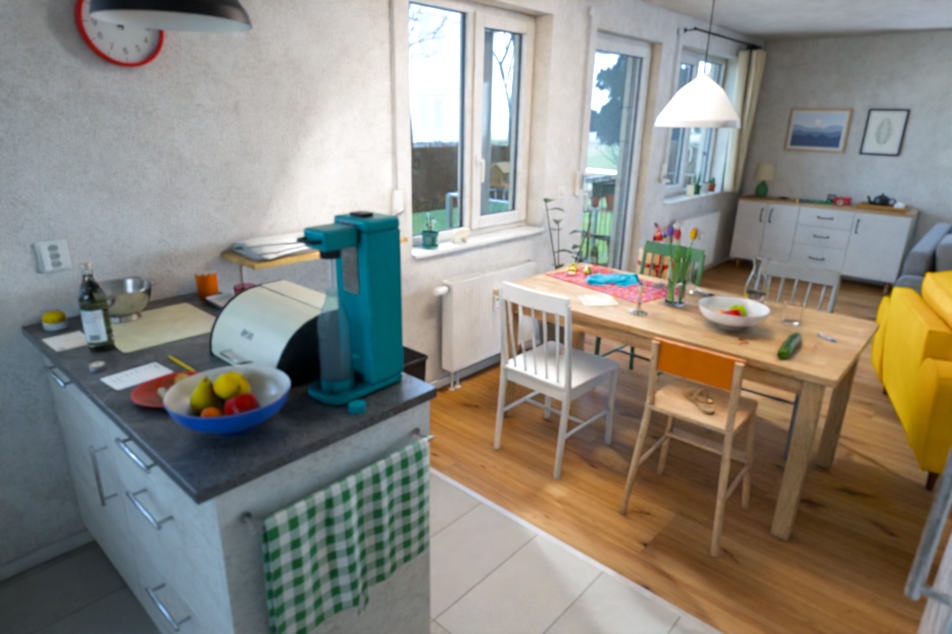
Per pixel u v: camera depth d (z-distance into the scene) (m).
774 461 2.916
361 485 1.405
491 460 2.872
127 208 2.115
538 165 3.955
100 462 1.800
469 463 2.844
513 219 3.988
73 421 1.930
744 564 2.235
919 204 5.775
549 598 2.057
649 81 4.858
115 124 2.027
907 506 2.595
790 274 3.151
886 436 3.172
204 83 2.211
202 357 1.745
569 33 3.787
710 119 2.429
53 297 2.009
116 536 1.888
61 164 1.939
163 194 2.194
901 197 5.858
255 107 2.376
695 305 2.868
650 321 2.628
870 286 6.087
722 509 2.224
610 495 2.626
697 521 2.468
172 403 1.319
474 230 3.747
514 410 3.308
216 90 2.249
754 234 6.471
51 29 1.839
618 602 2.047
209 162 2.292
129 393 1.515
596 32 4.005
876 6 4.339
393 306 1.530
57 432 2.114
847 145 6.061
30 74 1.826
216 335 1.737
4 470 2.020
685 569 2.203
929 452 2.590
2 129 1.807
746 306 2.642
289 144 2.524
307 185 2.634
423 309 3.373
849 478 2.790
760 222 6.402
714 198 6.316
